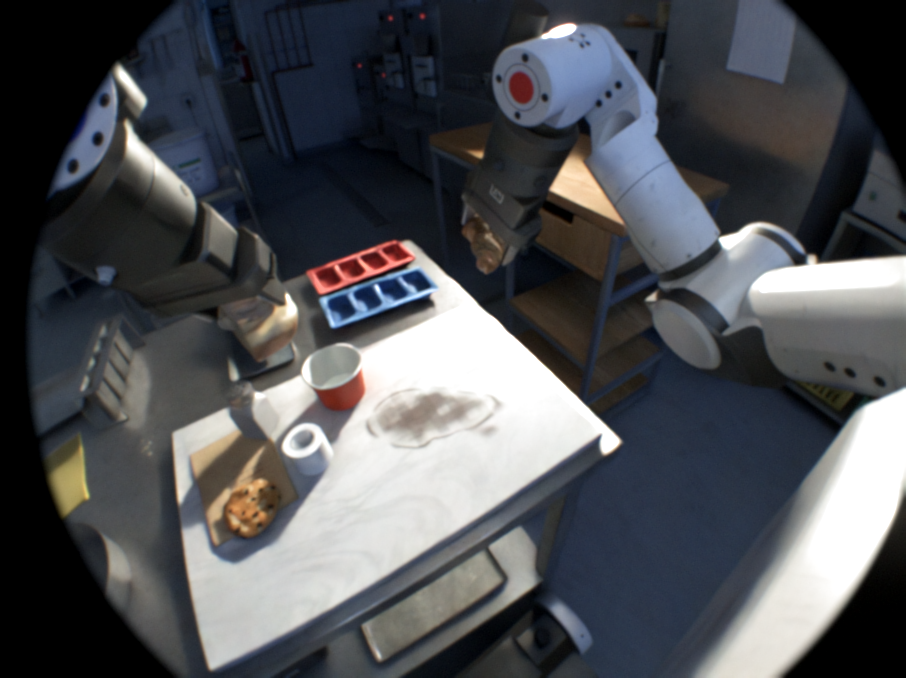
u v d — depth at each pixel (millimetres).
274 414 617
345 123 4779
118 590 417
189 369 760
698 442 1594
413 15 2701
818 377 247
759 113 1171
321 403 660
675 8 1235
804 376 260
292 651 409
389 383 687
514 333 2146
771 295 276
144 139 2710
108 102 143
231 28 6067
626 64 334
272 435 614
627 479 1495
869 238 1486
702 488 1444
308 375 635
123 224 192
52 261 2383
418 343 761
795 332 249
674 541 1307
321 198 3688
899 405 76
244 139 5794
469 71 2794
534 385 670
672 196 330
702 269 337
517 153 382
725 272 320
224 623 411
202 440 608
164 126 2872
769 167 1219
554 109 312
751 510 1360
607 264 1052
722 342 300
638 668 1034
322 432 560
